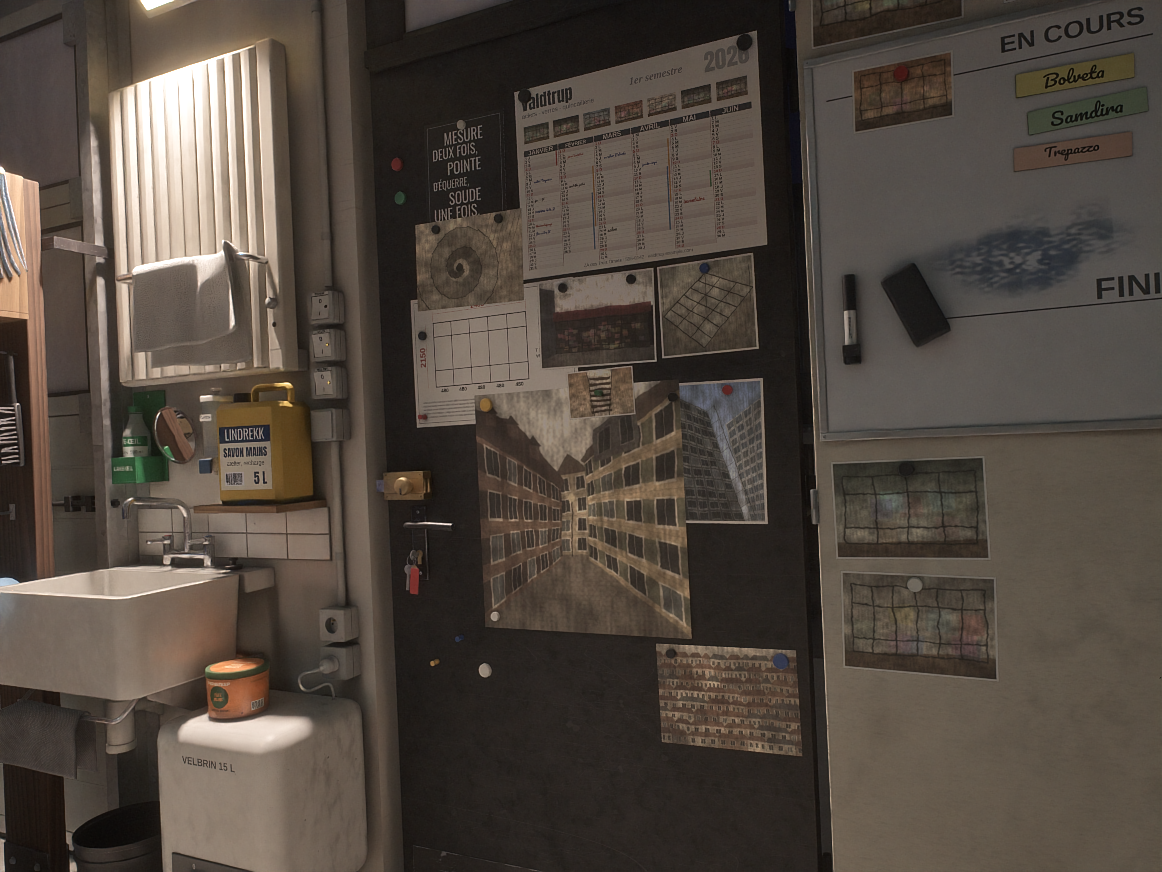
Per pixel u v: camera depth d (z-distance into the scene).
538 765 1.773
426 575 1.881
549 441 1.749
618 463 1.683
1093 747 1.045
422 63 1.871
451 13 1.849
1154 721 1.017
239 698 1.776
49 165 2.347
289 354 1.944
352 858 1.837
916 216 1.115
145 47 2.232
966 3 1.093
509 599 1.796
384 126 1.918
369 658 1.944
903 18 1.125
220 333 1.895
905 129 1.119
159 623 1.763
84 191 2.206
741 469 1.577
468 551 1.839
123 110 2.145
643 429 1.659
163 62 2.203
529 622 1.776
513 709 1.797
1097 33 1.024
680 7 1.613
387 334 1.924
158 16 2.209
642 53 1.648
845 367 1.157
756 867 1.577
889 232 1.130
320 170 1.953
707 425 1.603
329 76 1.966
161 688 1.769
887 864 1.151
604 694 1.705
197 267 1.923
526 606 1.778
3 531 2.097
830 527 1.177
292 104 2.016
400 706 1.925
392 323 1.917
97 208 2.201
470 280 1.825
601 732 1.709
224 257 1.894
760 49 1.549
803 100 1.183
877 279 1.137
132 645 1.709
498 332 1.797
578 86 1.708
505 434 1.794
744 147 1.564
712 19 1.587
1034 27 1.053
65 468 2.320
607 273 1.687
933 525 1.119
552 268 1.740
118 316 2.165
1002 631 1.086
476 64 1.811
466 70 1.822
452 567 1.858
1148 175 1.004
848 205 1.152
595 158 1.694
